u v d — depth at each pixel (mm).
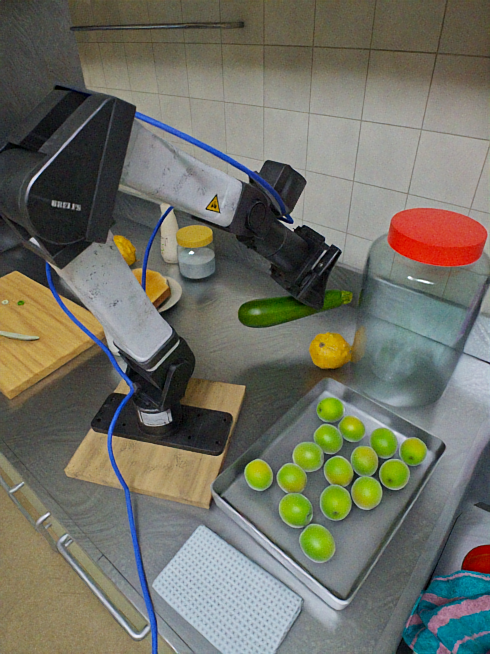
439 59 545
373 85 617
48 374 707
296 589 438
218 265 992
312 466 527
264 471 512
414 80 578
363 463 521
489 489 664
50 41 1062
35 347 735
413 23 543
